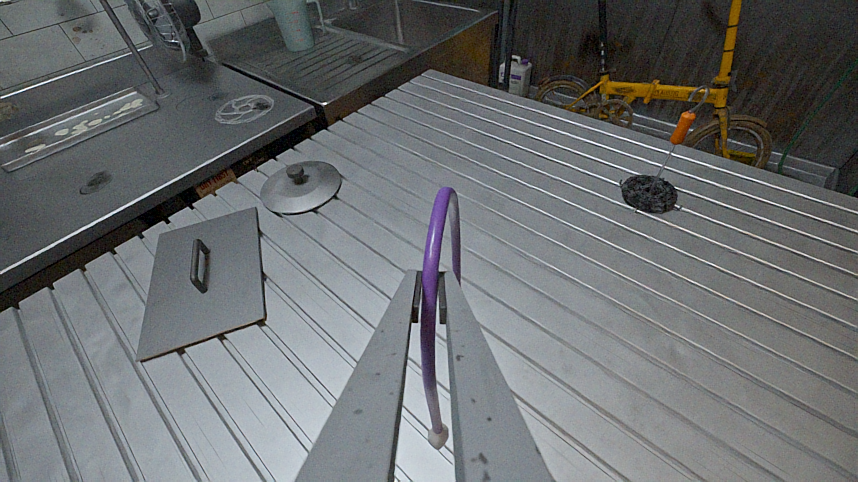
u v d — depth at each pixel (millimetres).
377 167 801
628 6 1990
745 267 557
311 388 483
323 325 546
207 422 464
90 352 545
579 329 510
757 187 669
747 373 455
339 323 546
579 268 579
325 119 1034
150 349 529
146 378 523
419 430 450
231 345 548
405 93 1024
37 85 991
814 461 389
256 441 444
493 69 1596
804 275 540
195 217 735
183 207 1182
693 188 681
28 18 939
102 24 1046
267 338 538
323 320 551
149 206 782
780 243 582
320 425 451
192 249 609
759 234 597
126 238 785
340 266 620
